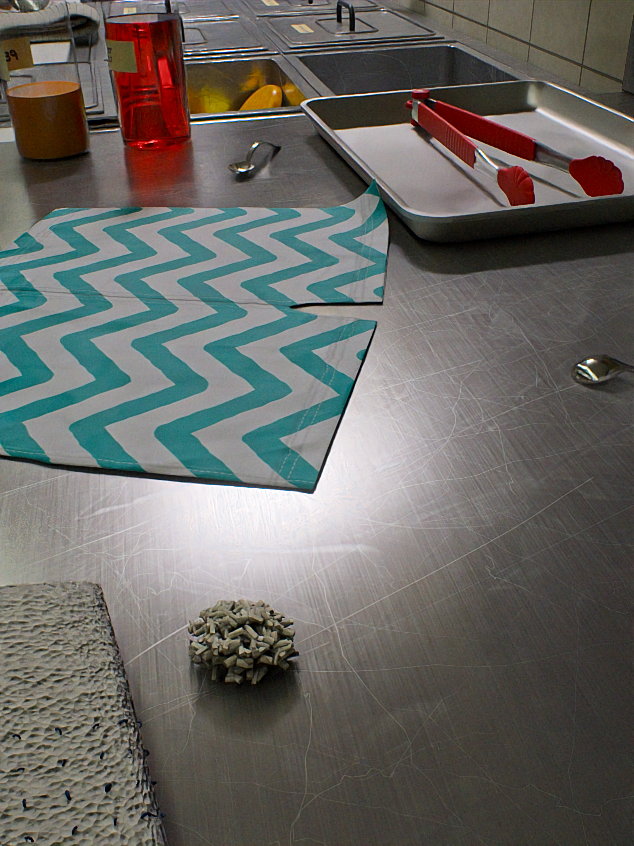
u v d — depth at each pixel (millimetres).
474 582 287
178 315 461
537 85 813
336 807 220
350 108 787
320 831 215
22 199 641
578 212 538
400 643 265
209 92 1184
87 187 660
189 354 422
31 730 218
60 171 698
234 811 220
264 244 543
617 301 464
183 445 356
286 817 218
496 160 683
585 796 220
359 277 496
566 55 1019
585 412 372
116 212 603
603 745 233
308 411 375
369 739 237
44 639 244
